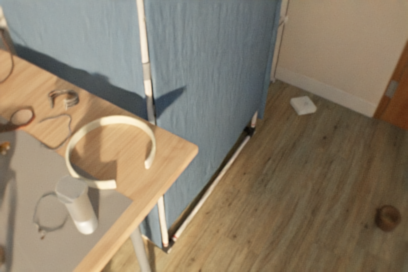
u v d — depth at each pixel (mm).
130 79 676
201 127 1000
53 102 651
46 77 703
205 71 872
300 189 1412
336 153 1541
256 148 1558
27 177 532
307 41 1652
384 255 1207
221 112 1093
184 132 912
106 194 515
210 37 818
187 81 811
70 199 399
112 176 538
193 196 1193
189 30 721
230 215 1333
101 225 480
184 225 1281
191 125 934
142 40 608
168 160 560
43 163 552
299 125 1656
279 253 1226
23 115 628
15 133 596
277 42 1699
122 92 721
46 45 780
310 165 1495
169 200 1020
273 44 1285
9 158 557
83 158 561
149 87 689
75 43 707
